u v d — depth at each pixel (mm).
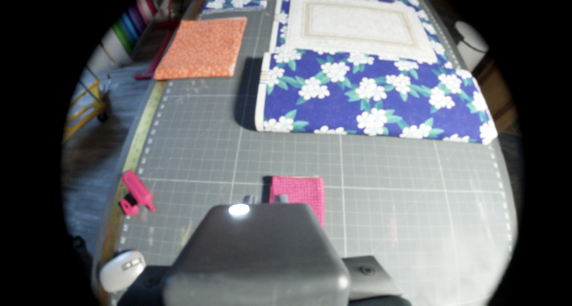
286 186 397
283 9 638
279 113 420
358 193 412
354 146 450
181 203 403
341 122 418
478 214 393
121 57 1756
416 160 438
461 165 435
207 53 552
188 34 589
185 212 397
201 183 419
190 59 544
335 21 607
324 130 434
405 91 441
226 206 59
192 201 405
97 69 1855
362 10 636
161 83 521
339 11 630
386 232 384
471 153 446
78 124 1420
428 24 629
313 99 431
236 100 496
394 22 615
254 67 536
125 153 445
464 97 441
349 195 410
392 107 425
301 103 427
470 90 452
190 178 423
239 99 497
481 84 1627
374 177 424
